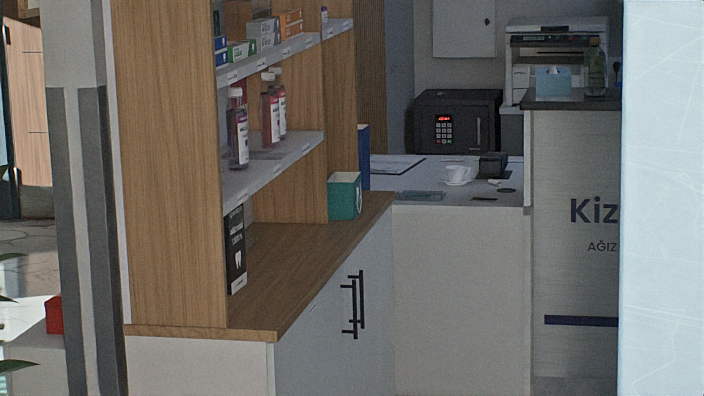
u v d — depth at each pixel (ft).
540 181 14.578
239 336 9.842
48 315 11.680
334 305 11.740
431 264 15.191
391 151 20.790
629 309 1.325
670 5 1.233
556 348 14.956
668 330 1.297
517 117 20.799
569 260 14.703
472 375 15.380
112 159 9.908
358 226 12.788
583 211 14.550
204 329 9.890
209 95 9.493
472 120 21.392
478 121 21.229
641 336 1.320
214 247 9.742
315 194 12.881
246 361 9.888
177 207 9.735
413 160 16.809
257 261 11.654
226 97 12.184
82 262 9.925
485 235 14.980
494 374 15.320
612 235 14.539
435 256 15.160
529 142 14.118
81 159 9.743
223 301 9.822
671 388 1.306
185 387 10.044
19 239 23.417
